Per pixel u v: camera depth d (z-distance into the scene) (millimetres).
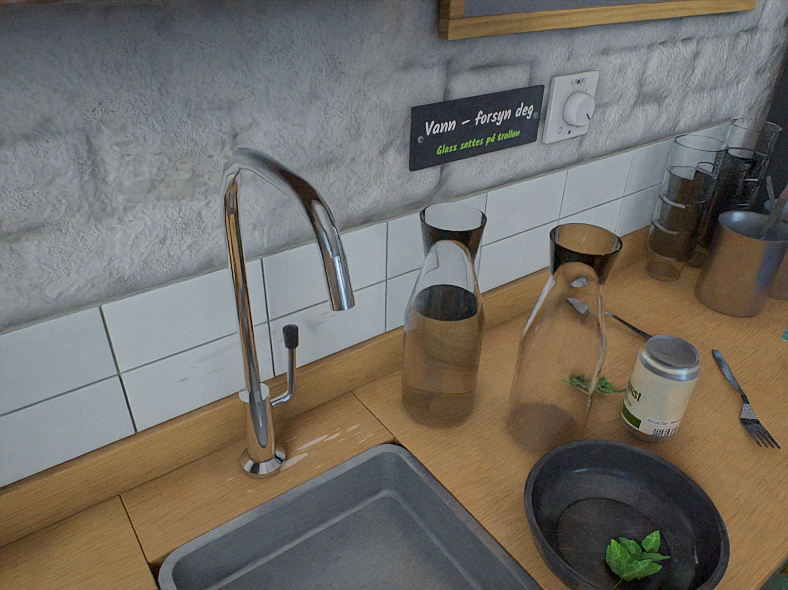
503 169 758
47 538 561
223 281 576
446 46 625
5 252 464
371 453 659
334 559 622
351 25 552
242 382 647
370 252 673
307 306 654
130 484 608
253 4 493
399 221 677
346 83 576
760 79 1066
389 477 685
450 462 654
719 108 1024
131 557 547
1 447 517
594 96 784
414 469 642
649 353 642
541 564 553
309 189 357
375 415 713
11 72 411
